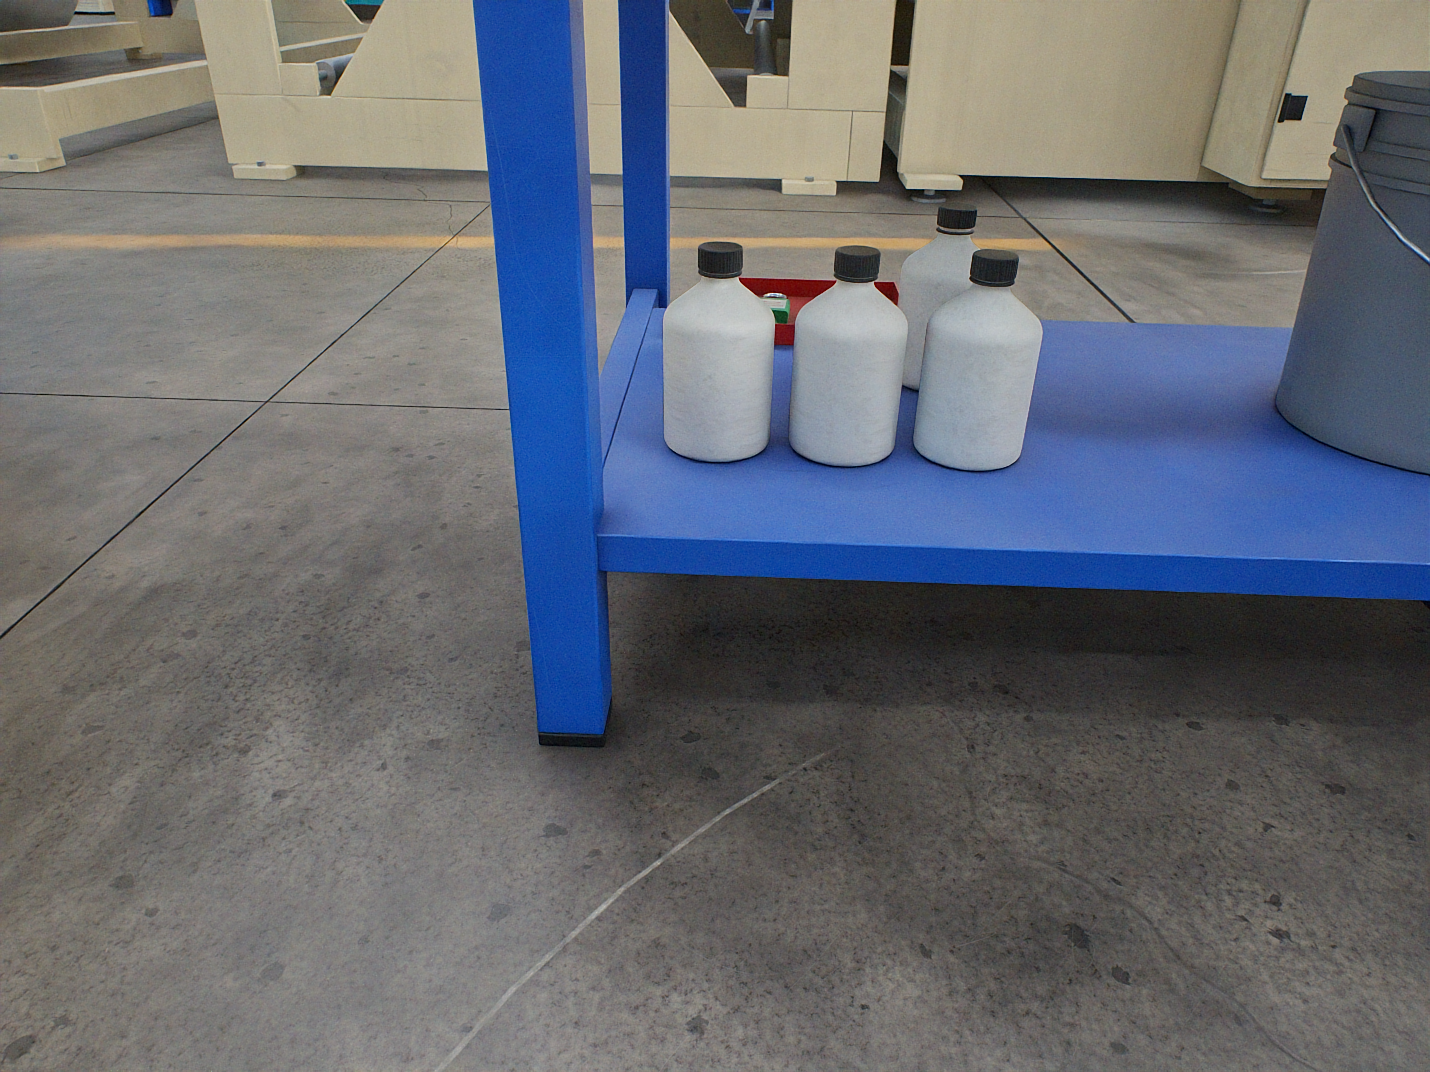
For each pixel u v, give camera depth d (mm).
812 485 744
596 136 2595
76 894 627
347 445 1211
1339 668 862
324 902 626
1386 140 728
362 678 821
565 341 597
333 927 610
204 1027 551
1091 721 793
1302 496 746
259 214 2276
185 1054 537
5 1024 550
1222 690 831
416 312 1672
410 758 740
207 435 1228
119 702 788
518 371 607
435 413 1302
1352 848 683
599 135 2593
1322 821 704
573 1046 546
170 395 1336
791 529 685
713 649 866
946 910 631
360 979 579
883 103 2534
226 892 631
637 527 683
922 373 771
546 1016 561
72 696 793
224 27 2497
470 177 2718
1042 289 1876
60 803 693
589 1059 540
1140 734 781
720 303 726
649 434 819
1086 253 2125
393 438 1232
